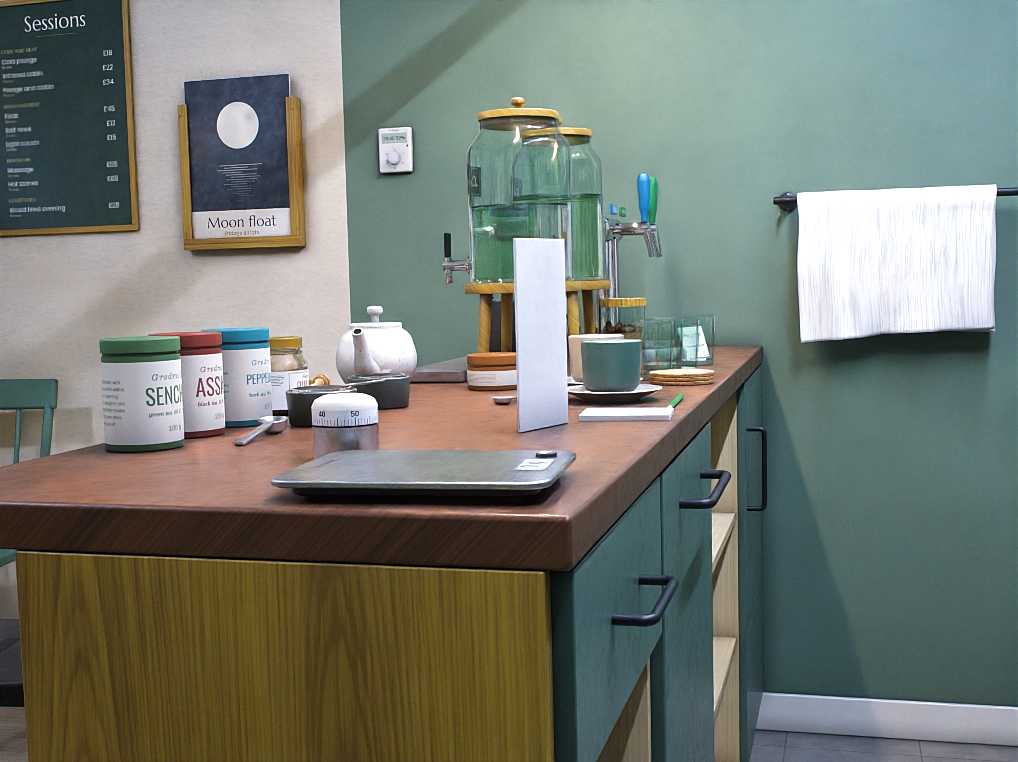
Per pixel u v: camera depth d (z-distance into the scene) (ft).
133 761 3.183
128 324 10.866
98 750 3.208
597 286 7.481
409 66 9.993
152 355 4.121
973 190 8.715
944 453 9.166
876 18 9.031
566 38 9.640
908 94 9.018
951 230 8.769
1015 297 8.944
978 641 9.215
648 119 9.528
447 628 2.923
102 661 3.182
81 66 10.750
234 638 3.075
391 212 10.139
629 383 5.369
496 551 2.875
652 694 4.409
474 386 6.139
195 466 3.768
